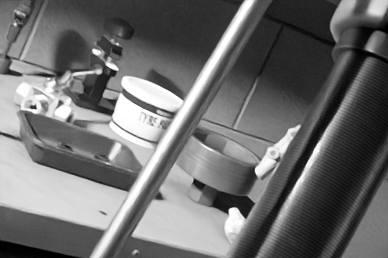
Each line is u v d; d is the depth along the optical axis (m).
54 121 1.237
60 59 1.610
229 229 1.186
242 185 1.252
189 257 1.111
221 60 0.578
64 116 1.303
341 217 0.608
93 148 1.263
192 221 1.203
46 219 1.011
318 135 0.620
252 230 0.612
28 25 1.562
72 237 1.033
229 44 0.581
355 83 0.626
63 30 1.592
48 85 1.311
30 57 1.586
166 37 1.678
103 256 0.550
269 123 1.845
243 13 0.586
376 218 2.066
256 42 1.759
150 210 1.171
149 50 1.674
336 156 0.611
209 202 1.288
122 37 1.494
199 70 1.732
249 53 1.763
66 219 1.025
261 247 0.601
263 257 0.598
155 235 1.096
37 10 1.558
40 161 1.142
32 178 1.091
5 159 1.109
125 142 1.408
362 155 0.613
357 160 0.612
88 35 1.614
